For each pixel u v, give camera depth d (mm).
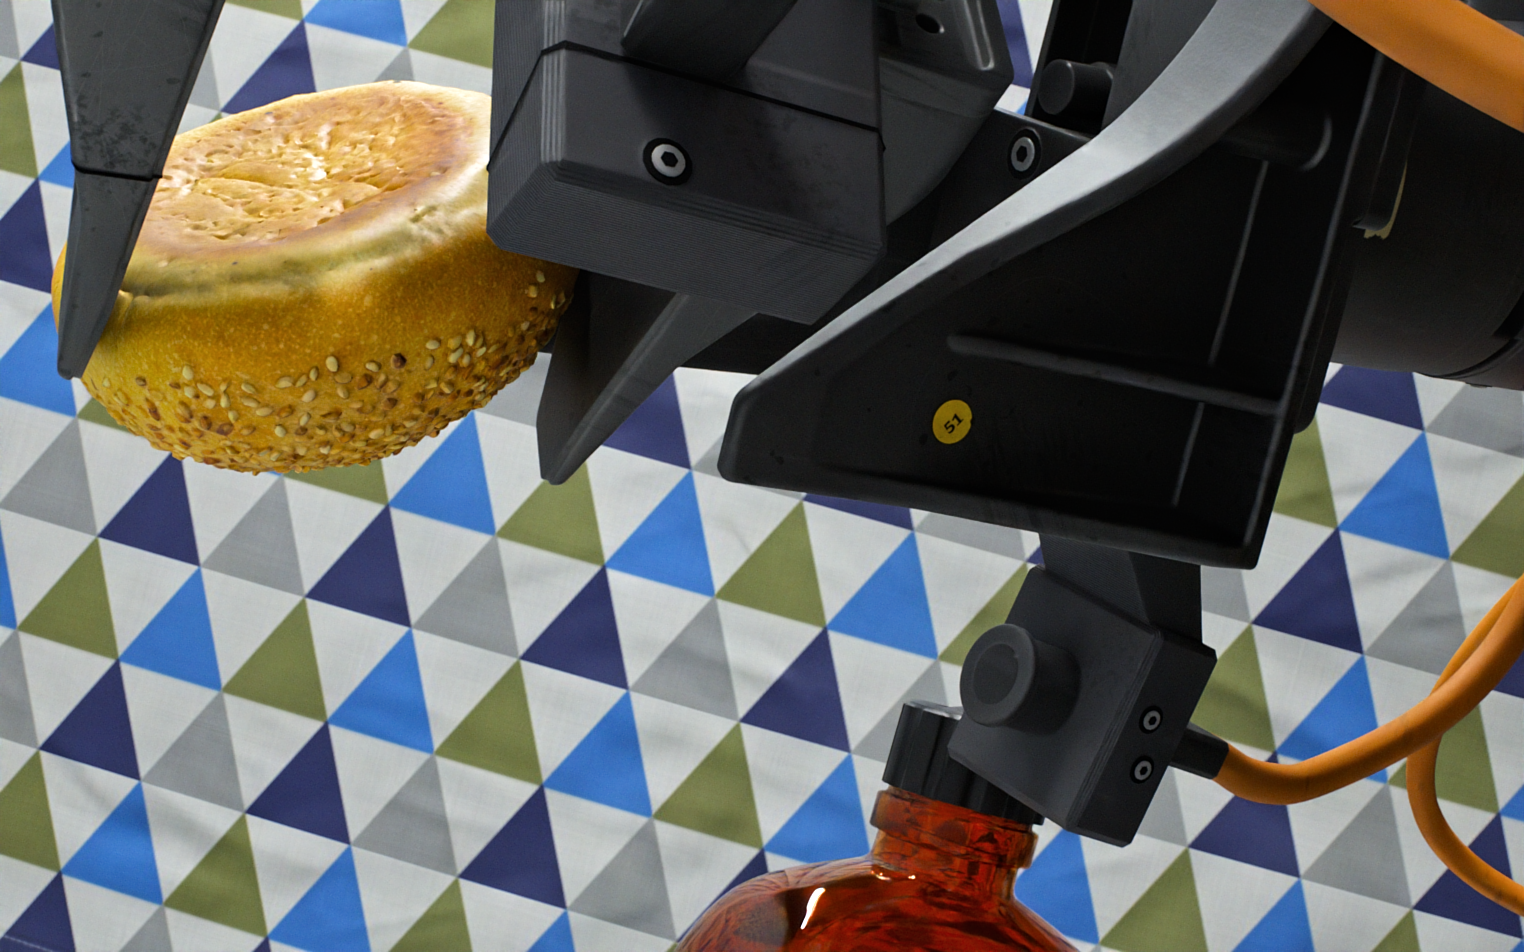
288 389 381
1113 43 507
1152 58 469
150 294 385
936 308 419
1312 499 1170
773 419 413
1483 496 1164
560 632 1198
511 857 1195
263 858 1205
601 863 1191
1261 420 435
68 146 1231
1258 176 439
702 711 1190
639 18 286
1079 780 492
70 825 1214
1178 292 438
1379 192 429
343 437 390
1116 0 507
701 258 294
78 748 1216
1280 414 432
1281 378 433
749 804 1186
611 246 292
